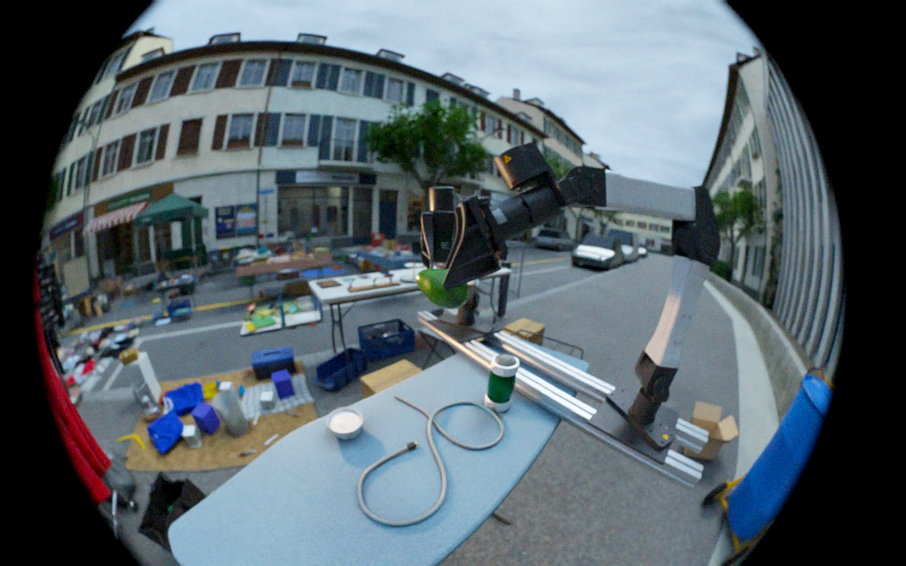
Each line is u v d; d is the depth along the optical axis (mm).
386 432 442
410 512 275
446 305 355
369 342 2171
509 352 765
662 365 312
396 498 299
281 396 1554
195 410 990
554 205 323
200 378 1488
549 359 663
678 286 295
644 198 274
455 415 503
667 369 310
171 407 1024
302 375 1890
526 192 334
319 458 352
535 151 313
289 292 4331
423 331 1886
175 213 3490
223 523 154
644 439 316
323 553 180
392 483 327
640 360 375
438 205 519
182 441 824
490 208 338
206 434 986
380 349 2257
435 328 903
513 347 749
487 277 2701
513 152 313
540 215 328
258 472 281
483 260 328
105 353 1072
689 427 303
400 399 540
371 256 4829
